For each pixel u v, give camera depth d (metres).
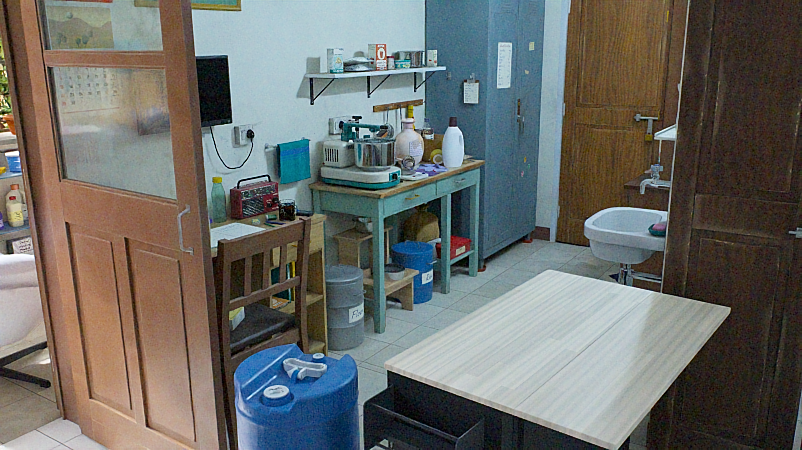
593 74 5.072
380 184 3.637
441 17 4.538
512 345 1.906
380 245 3.681
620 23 4.889
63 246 2.595
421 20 4.585
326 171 3.769
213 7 3.112
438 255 4.453
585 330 2.000
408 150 4.203
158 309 2.325
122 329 2.498
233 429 2.621
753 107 2.145
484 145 4.569
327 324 3.574
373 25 4.152
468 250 4.600
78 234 2.526
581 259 5.070
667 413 2.507
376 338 3.753
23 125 2.644
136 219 2.275
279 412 1.824
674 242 2.360
